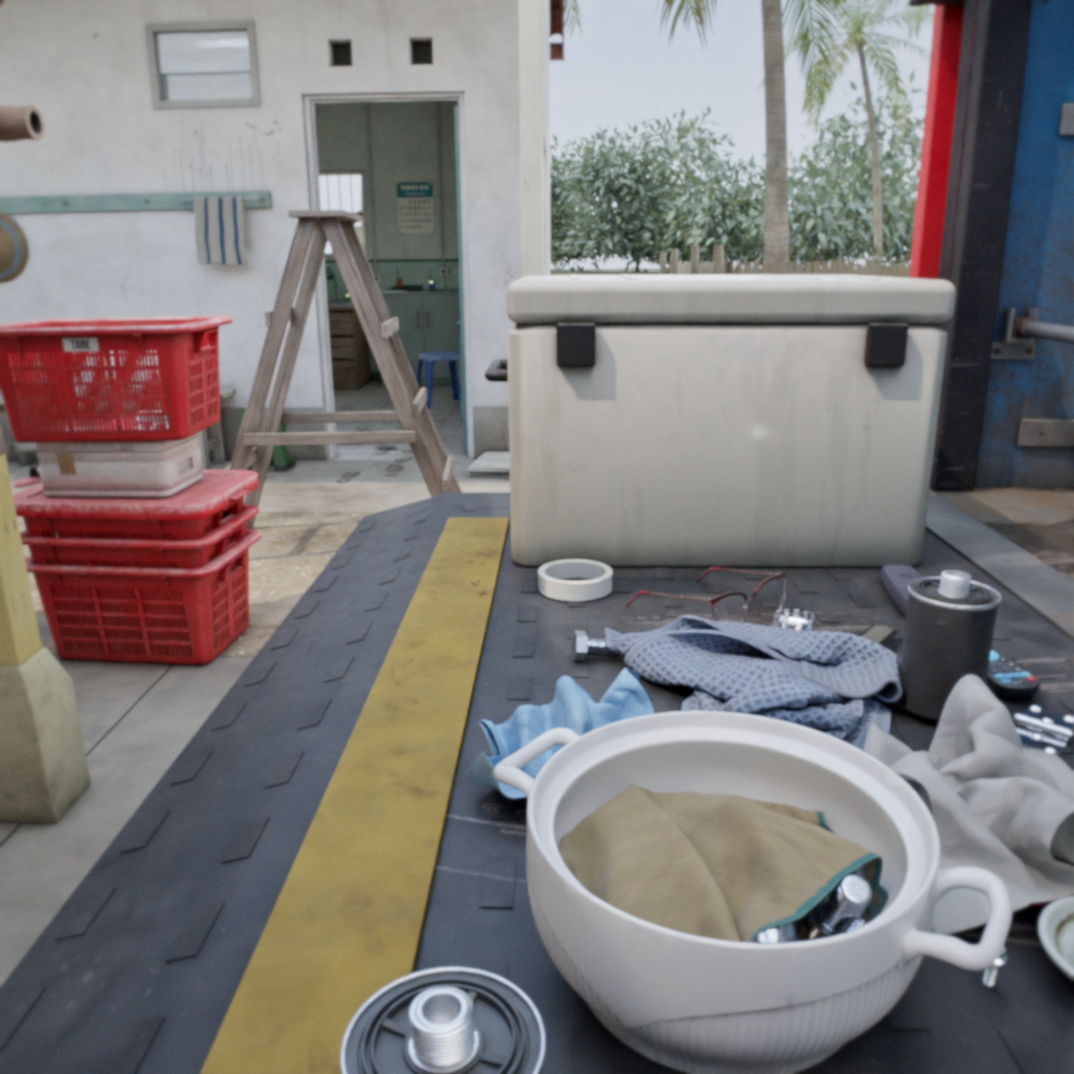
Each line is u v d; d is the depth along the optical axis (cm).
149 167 503.1
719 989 42.0
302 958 54.7
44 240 515.9
